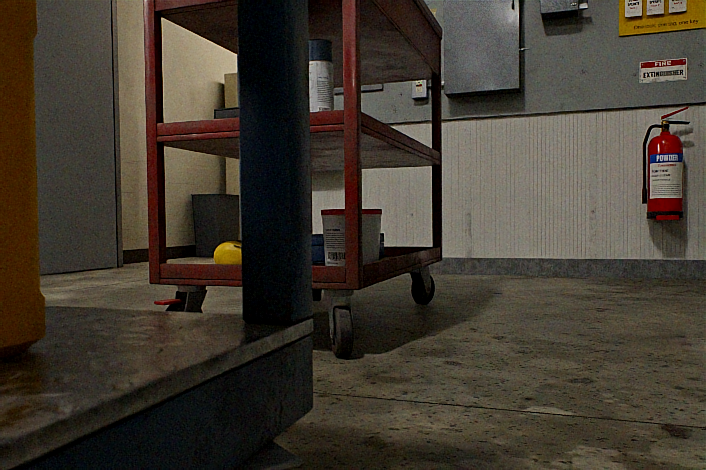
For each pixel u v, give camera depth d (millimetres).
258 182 427
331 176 3442
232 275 1351
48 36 3445
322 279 1280
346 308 1298
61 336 395
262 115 424
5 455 206
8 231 328
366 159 1855
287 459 370
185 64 4996
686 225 2860
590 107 2964
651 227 2910
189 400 307
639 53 2885
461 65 3050
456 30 3052
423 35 1839
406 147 1640
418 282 2057
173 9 1383
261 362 381
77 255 3643
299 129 435
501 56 2984
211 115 5365
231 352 346
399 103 3279
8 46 328
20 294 334
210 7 1373
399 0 1570
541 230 3077
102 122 3829
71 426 233
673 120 2863
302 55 440
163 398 287
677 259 2878
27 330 337
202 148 1529
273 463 364
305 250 445
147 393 276
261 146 425
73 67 3613
